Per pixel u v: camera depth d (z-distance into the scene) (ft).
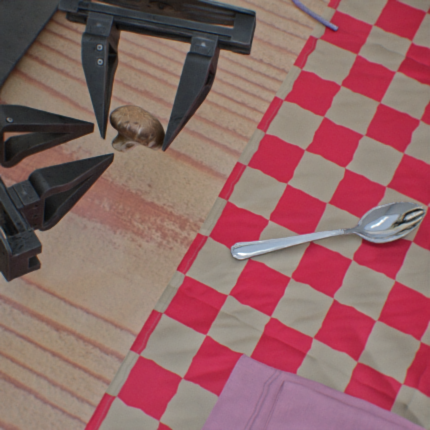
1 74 2.668
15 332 2.440
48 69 2.820
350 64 2.843
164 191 2.637
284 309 2.478
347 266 2.538
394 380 2.395
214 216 2.601
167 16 2.062
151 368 2.399
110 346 2.427
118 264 2.533
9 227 1.920
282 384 2.275
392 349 2.433
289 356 2.420
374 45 2.877
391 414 2.257
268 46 2.872
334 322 2.464
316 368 2.406
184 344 2.430
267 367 2.318
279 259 2.544
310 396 2.232
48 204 1.998
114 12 2.071
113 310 2.472
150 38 2.879
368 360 2.418
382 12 2.935
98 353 2.418
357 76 2.823
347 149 2.706
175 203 2.620
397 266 2.540
